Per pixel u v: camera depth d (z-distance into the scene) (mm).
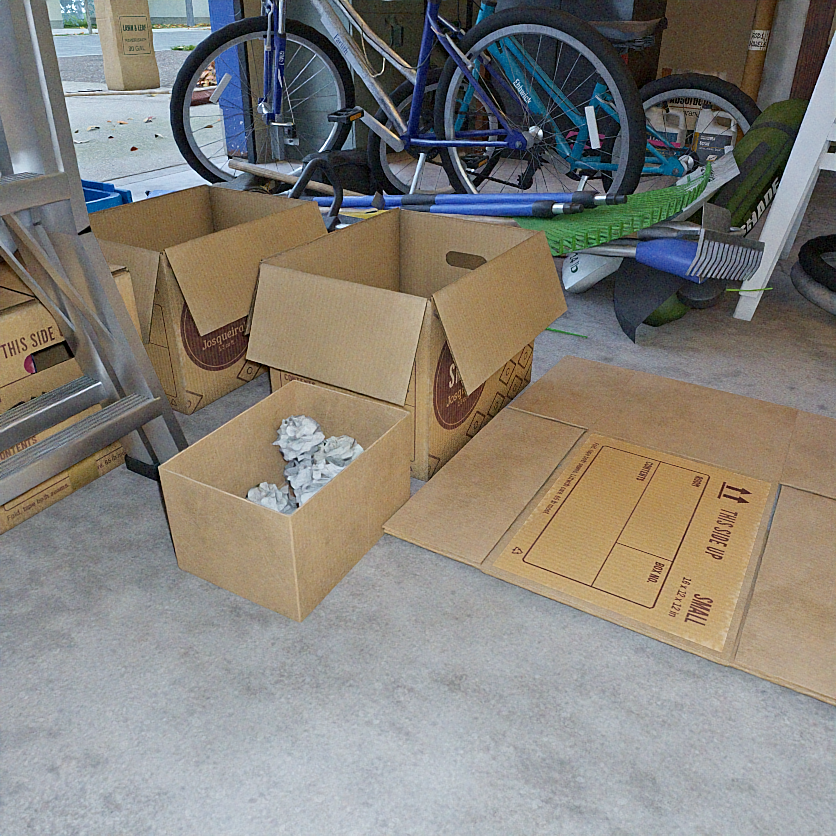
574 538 972
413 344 990
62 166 763
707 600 871
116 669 800
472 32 1948
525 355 1358
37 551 971
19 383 963
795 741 728
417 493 1060
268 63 2433
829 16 2563
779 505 1041
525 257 1203
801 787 683
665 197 1668
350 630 857
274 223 1347
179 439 1026
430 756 713
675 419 1271
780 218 1612
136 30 6186
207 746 718
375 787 683
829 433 1245
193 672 799
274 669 805
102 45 6226
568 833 645
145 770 693
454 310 1014
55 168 759
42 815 650
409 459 1025
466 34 1971
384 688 784
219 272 1235
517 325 1154
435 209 1985
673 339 1622
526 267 1202
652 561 933
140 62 6315
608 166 2177
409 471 1036
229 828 645
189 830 642
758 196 1722
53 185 758
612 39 3042
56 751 708
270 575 851
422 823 652
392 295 1002
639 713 758
